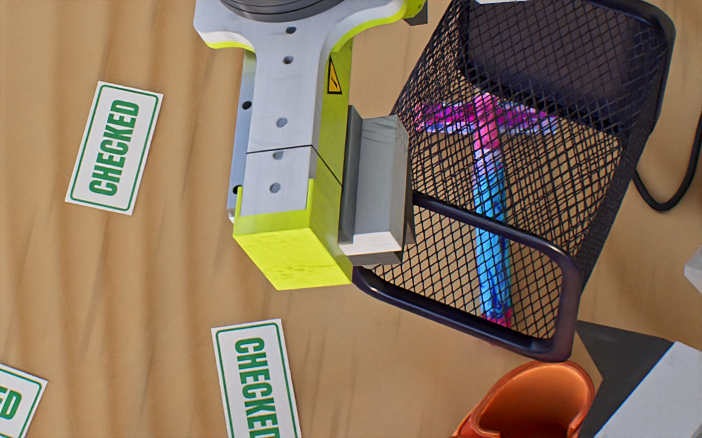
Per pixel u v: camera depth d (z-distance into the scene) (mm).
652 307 796
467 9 632
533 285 801
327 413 779
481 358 788
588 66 576
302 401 781
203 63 843
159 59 843
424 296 615
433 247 808
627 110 634
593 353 524
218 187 819
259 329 793
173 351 790
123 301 799
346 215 498
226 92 837
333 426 777
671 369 483
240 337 791
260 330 792
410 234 559
